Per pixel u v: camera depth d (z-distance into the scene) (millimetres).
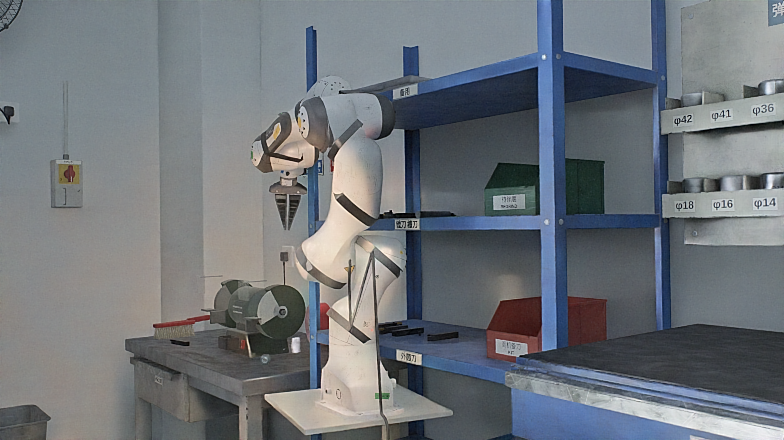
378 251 1632
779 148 1442
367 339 1632
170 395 2460
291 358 2312
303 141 1916
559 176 1389
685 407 925
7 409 2851
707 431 896
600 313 1649
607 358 1176
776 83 1383
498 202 1602
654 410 954
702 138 1569
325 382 1650
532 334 1725
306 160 1924
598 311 1645
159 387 2542
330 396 1630
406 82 1862
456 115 2025
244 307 2375
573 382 1079
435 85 1652
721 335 1397
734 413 893
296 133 1743
